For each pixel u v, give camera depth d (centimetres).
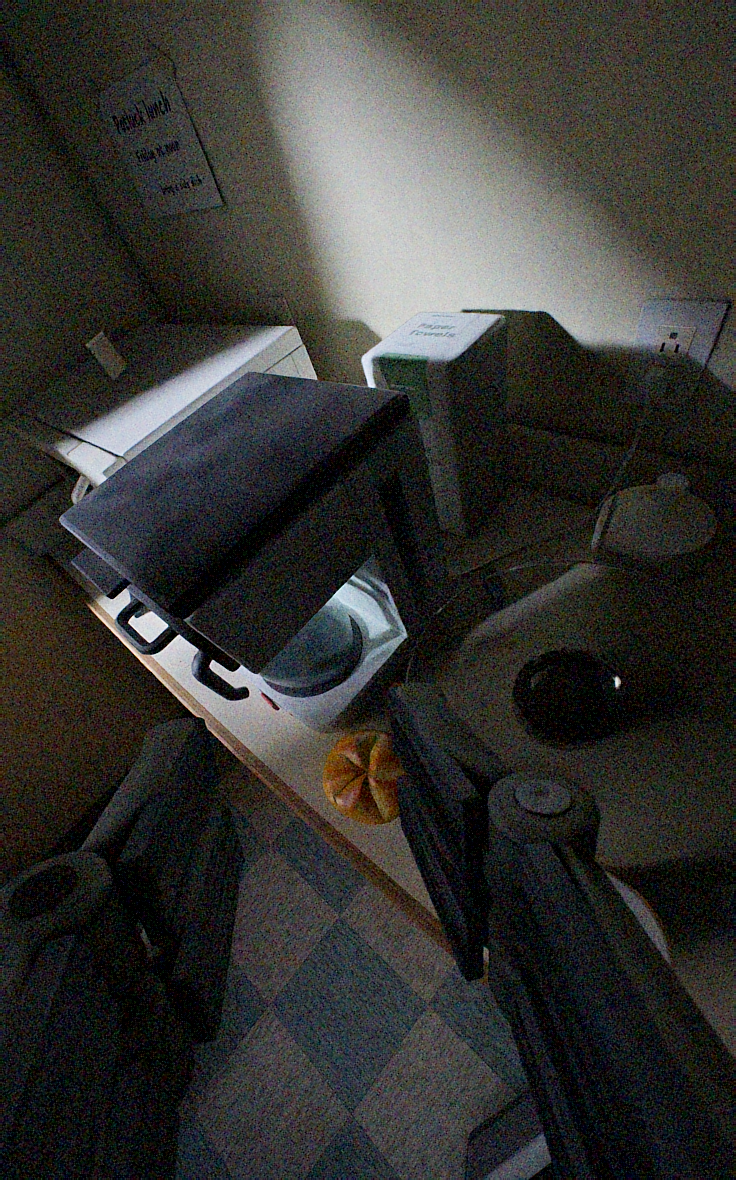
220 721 55.9
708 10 23.2
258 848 130.4
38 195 66.8
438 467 52.0
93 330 81.9
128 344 75.5
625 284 37.4
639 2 24.4
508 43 29.2
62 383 73.4
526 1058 6.2
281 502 26.4
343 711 47.6
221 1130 94.3
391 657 49.9
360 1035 98.1
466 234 42.2
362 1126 88.7
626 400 45.7
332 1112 91.3
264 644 31.6
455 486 53.1
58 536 93.6
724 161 27.7
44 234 69.7
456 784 6.8
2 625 95.9
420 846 9.8
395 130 38.1
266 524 26.2
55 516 91.2
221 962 8.1
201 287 75.2
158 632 68.6
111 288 80.6
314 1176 86.0
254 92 42.4
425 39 31.6
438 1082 89.7
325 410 31.2
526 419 56.8
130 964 5.7
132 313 85.3
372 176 42.8
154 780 7.6
